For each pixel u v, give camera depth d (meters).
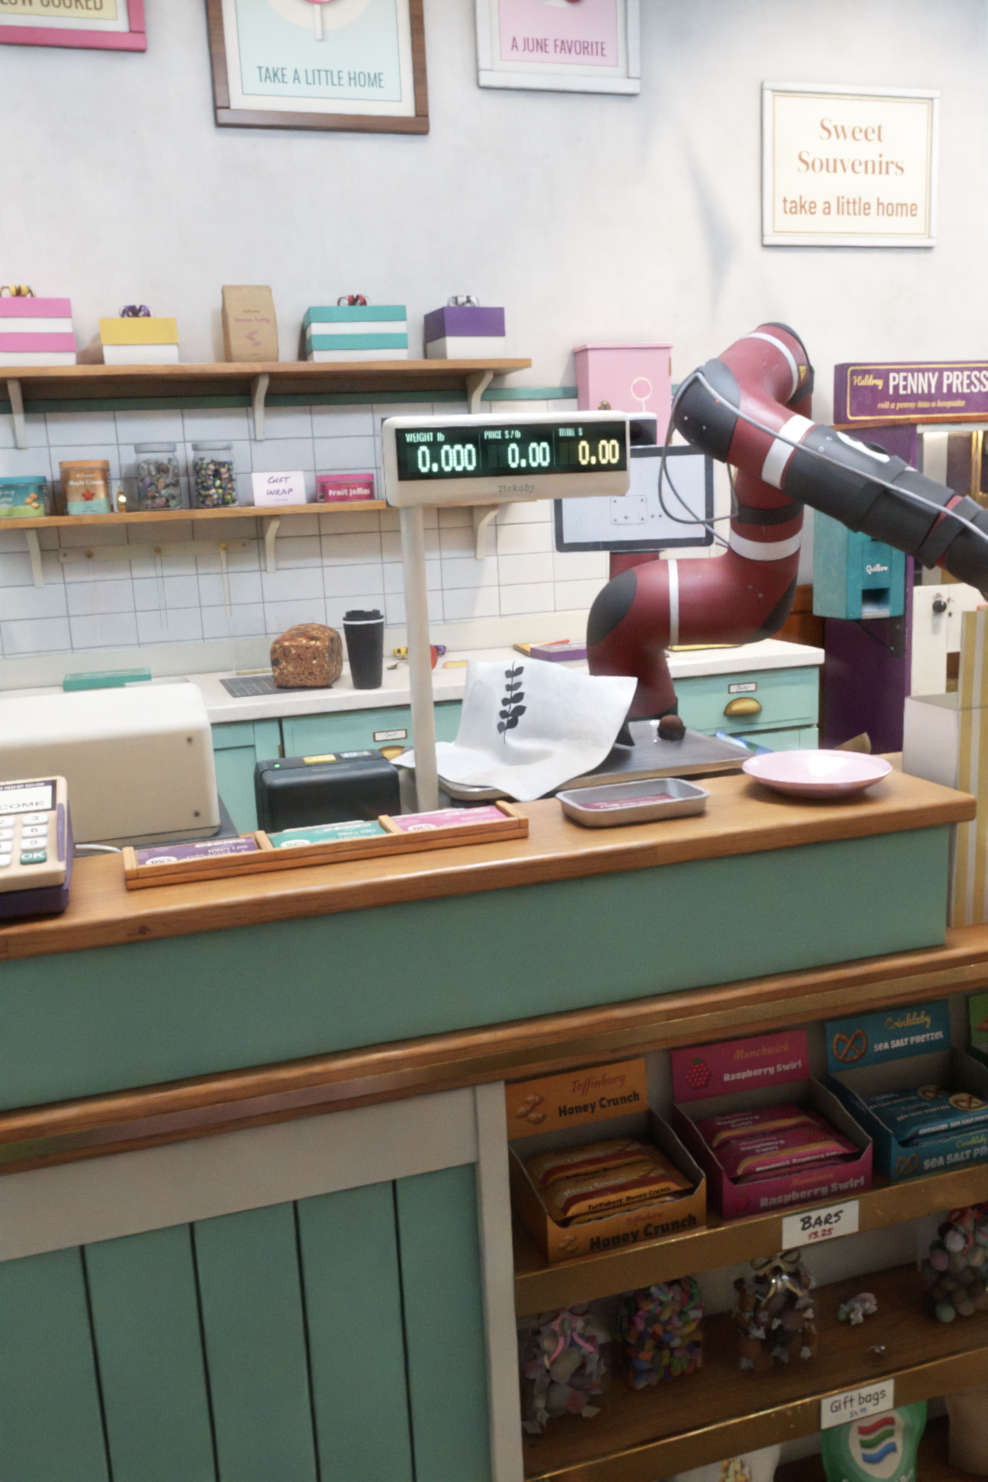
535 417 1.176
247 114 2.922
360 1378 0.998
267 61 2.923
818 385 3.520
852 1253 1.305
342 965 0.911
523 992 0.960
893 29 3.393
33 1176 0.878
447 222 3.128
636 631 1.940
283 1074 0.896
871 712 3.400
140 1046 0.877
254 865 0.910
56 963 0.848
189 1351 0.949
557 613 3.399
